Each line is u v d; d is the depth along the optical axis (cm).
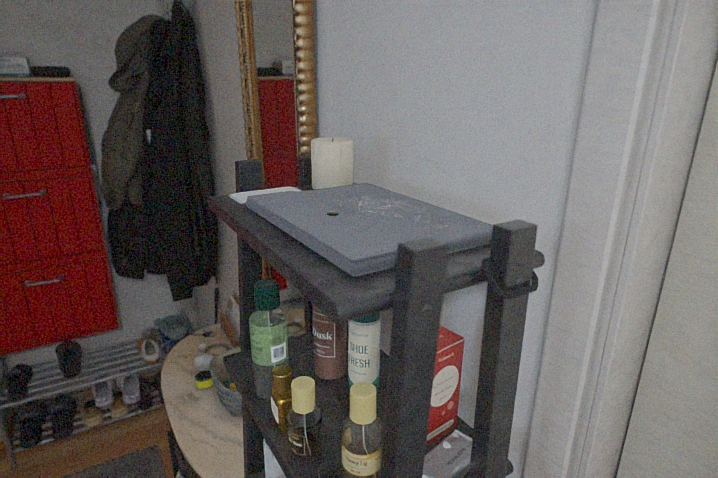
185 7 182.2
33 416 212.5
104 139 202.2
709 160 44.4
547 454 57.3
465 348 69.6
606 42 43.2
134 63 191.2
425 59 67.1
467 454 56.7
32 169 194.7
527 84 53.0
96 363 248.0
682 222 47.2
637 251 45.8
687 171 46.3
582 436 54.1
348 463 53.6
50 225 203.6
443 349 57.5
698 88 42.9
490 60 57.0
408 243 37.9
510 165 56.9
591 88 45.1
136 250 222.8
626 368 51.9
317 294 40.3
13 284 202.9
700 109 44.2
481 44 57.8
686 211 46.8
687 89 42.1
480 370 48.3
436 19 63.9
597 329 49.8
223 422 126.9
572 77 48.1
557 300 52.4
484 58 57.7
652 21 39.9
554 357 54.0
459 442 58.6
